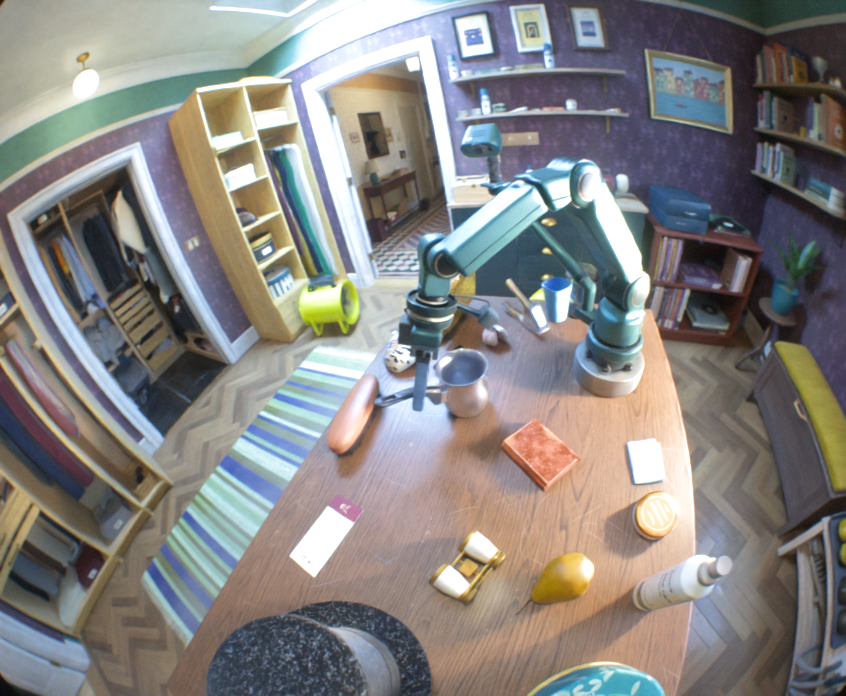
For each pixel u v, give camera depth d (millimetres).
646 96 1216
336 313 2373
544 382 584
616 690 124
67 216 1458
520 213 299
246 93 1742
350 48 1636
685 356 1590
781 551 477
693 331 1613
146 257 2003
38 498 547
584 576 256
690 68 913
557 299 670
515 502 408
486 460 477
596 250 398
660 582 197
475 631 267
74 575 622
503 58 1429
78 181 930
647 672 149
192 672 180
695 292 1865
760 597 404
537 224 623
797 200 788
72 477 798
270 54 1761
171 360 2793
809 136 425
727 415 1166
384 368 710
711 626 453
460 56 1490
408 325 412
